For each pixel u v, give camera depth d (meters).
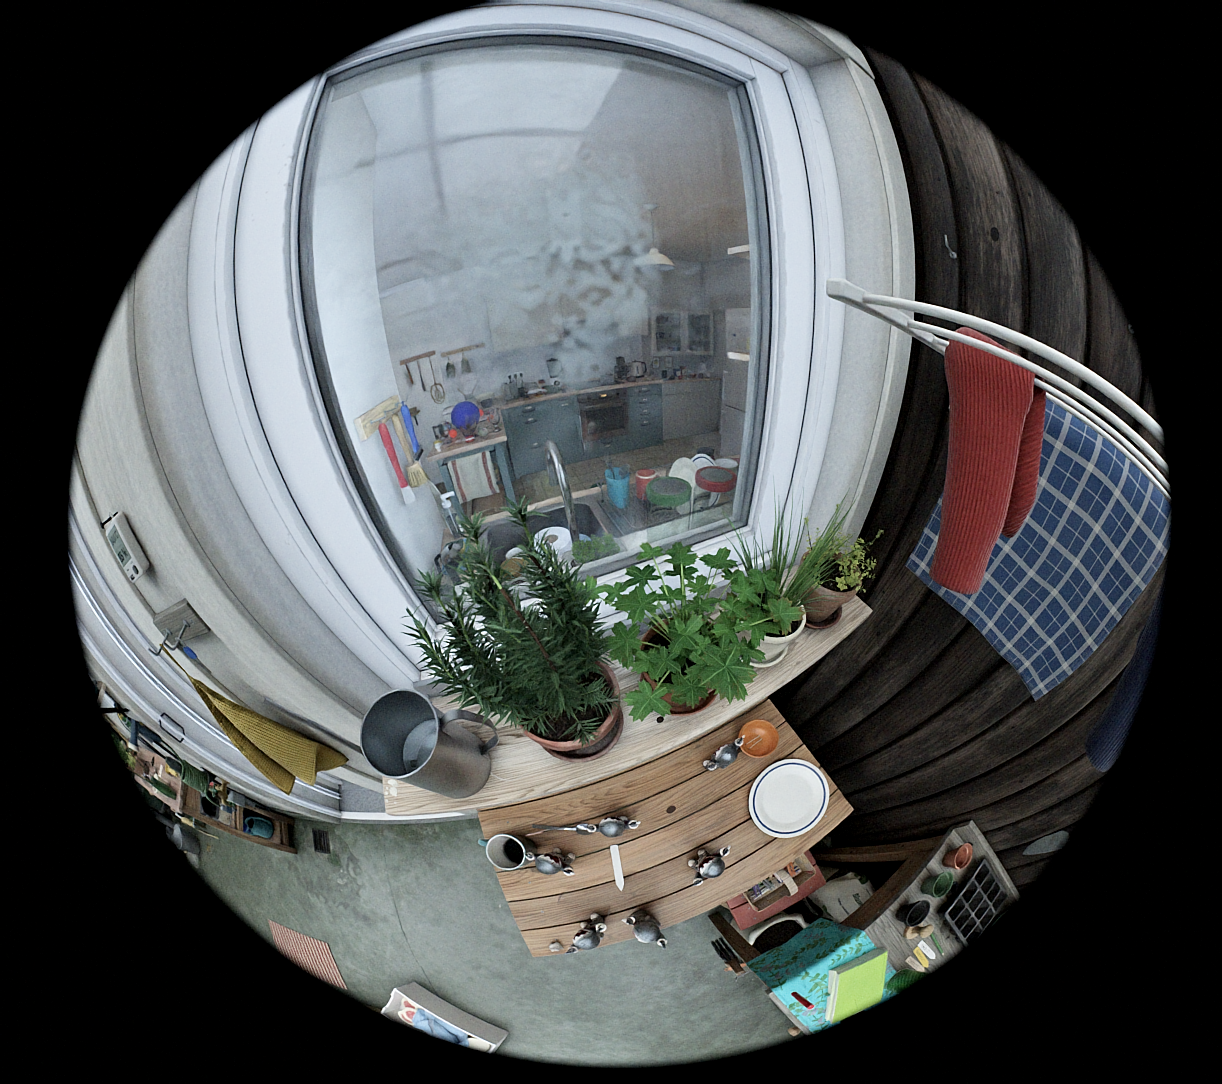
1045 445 0.104
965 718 0.263
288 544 0.213
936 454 0.331
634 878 0.346
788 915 0.307
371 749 0.222
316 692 0.216
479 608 0.239
